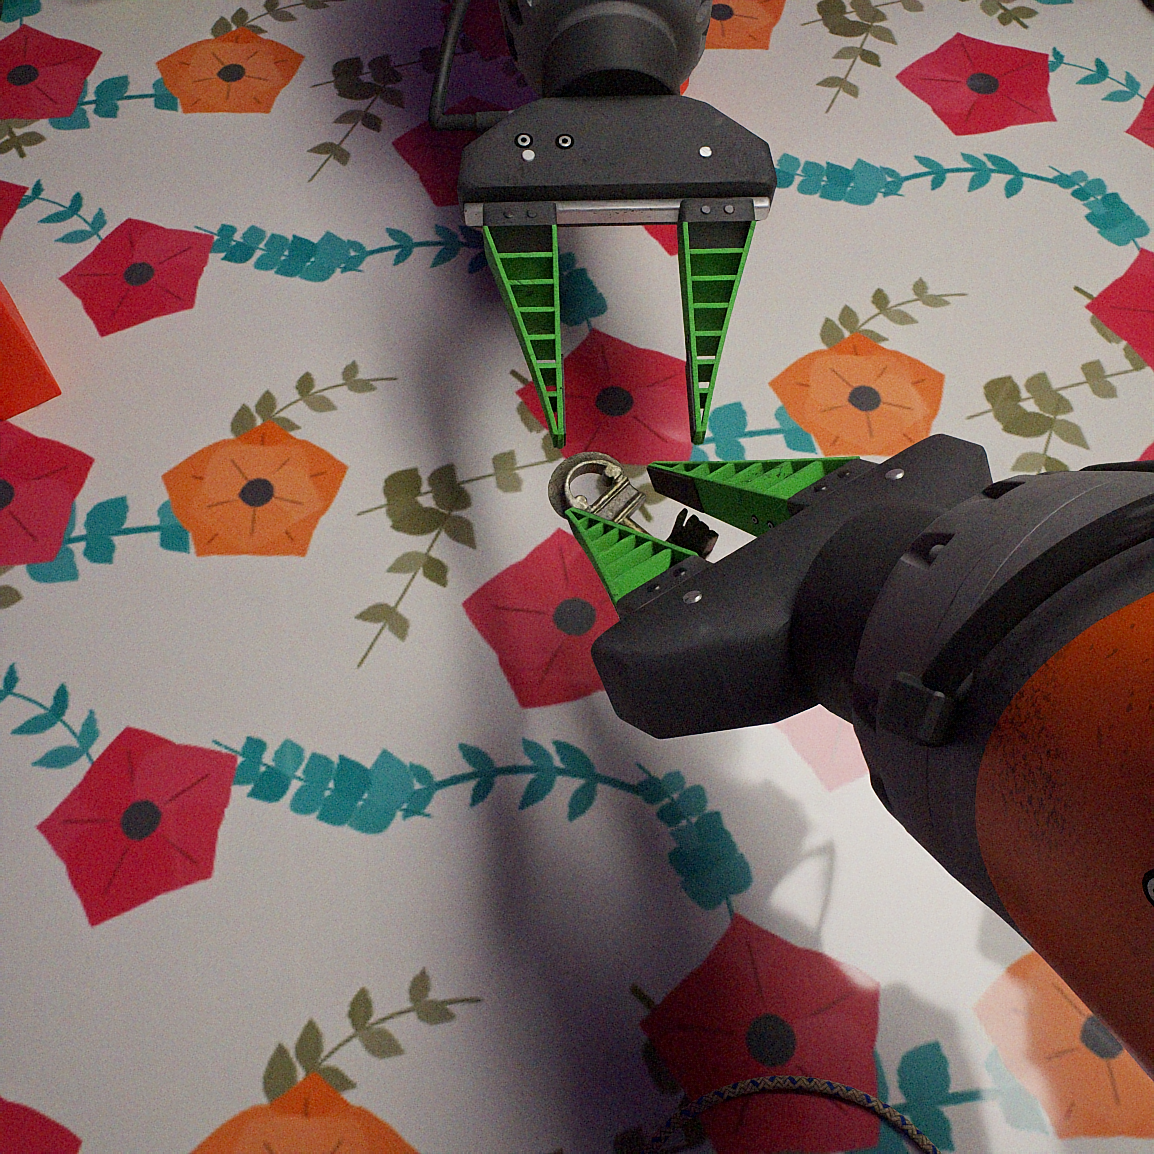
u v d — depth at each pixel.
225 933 0.480
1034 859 0.201
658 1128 0.444
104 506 0.579
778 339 0.628
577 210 0.499
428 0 0.765
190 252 0.660
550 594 0.554
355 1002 0.467
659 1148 0.438
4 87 0.726
